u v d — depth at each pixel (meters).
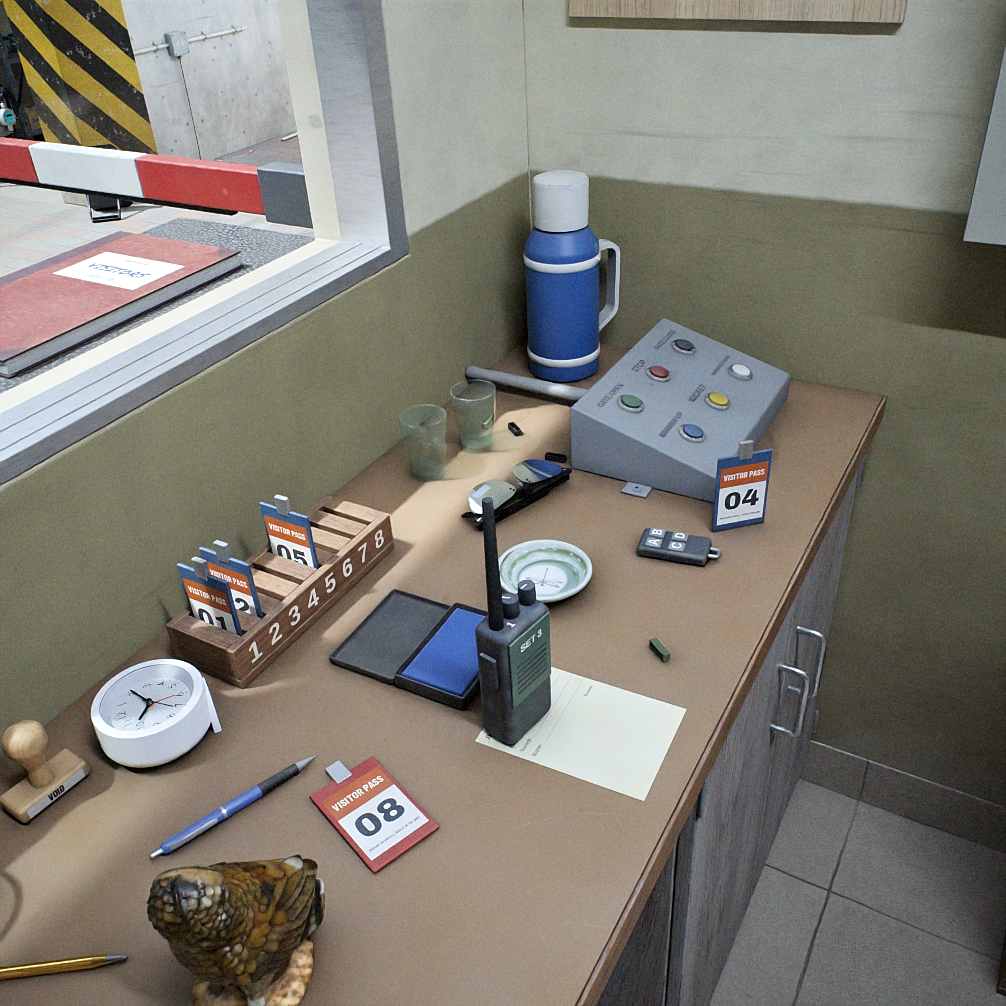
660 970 1.051
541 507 1.078
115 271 1.120
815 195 1.174
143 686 0.820
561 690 0.839
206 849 0.721
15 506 0.764
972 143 1.062
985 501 1.263
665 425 1.103
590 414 1.091
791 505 1.056
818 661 1.167
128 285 1.078
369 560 0.989
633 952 1.060
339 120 1.061
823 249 1.202
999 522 1.268
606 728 0.800
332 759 0.788
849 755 1.596
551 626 0.910
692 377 1.192
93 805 0.761
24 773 0.792
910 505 1.319
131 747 0.763
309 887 0.614
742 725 0.985
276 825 0.736
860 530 1.378
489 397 1.307
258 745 0.805
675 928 1.000
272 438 1.012
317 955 0.646
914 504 1.316
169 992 0.630
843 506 1.266
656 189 1.272
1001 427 1.204
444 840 0.717
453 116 1.159
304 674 0.873
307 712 0.833
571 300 1.263
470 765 0.775
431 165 1.144
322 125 1.120
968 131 1.058
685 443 1.083
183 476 0.914
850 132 1.119
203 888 0.536
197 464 0.927
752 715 1.025
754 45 1.123
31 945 0.663
